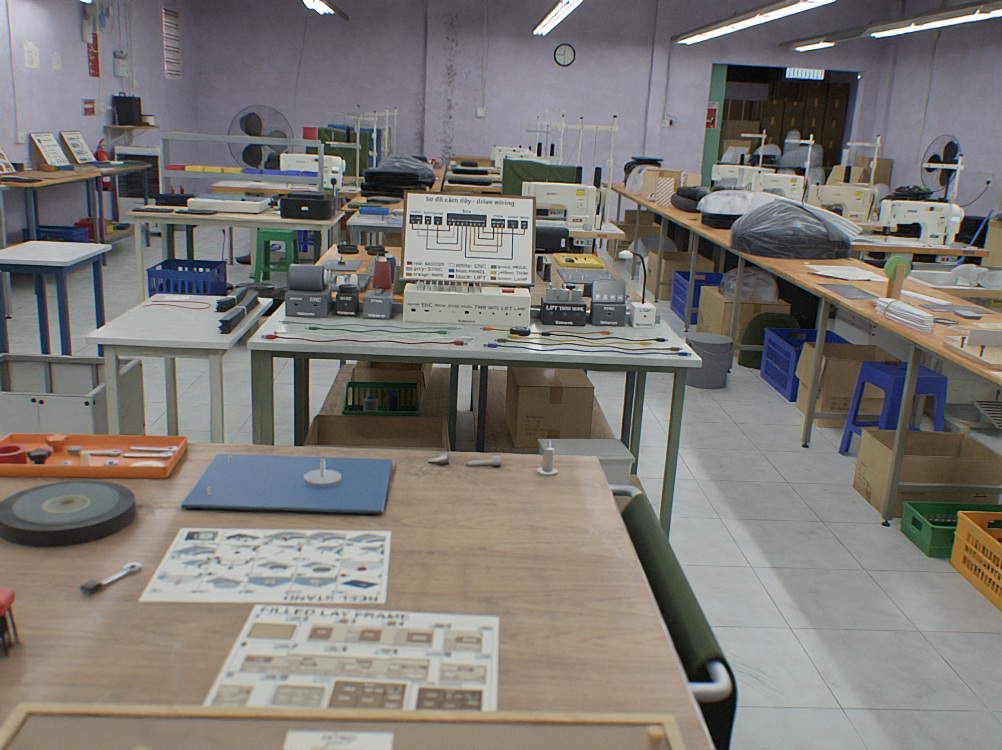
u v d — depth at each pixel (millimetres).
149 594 1177
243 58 12946
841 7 13121
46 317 4222
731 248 5658
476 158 12968
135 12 10476
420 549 1339
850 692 2548
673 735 930
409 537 1374
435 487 1562
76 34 8900
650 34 13102
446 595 1216
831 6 13111
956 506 3587
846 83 18864
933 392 4120
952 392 5036
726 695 1116
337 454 1686
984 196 10742
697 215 7474
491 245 3145
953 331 3517
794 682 2580
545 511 1491
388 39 12965
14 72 7654
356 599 1192
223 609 1153
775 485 3998
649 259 8442
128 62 10285
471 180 9286
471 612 1178
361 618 1149
